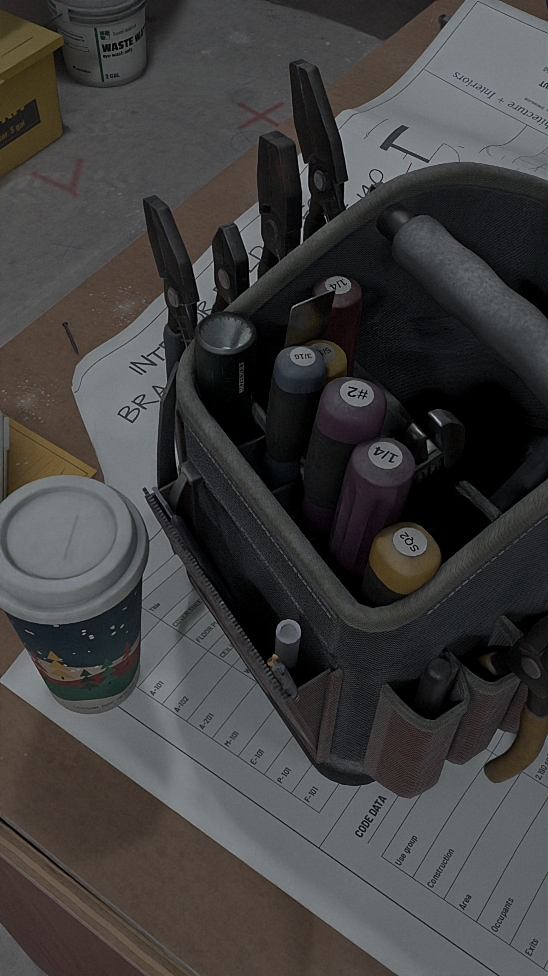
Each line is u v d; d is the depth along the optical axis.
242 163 1.023
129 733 0.646
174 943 0.573
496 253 0.638
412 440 0.523
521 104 1.051
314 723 0.549
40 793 0.625
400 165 0.958
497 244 0.631
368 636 0.466
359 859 0.599
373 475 0.435
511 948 0.569
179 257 0.558
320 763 0.594
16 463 0.784
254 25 2.744
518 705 0.558
